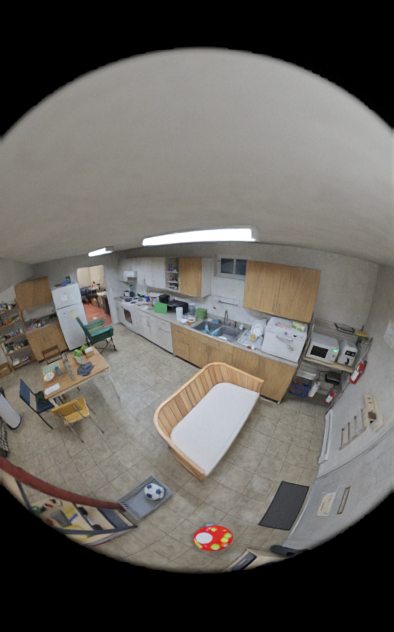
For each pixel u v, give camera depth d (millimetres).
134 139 131
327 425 1373
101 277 6513
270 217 630
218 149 179
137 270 3750
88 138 91
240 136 135
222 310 2943
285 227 791
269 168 220
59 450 941
